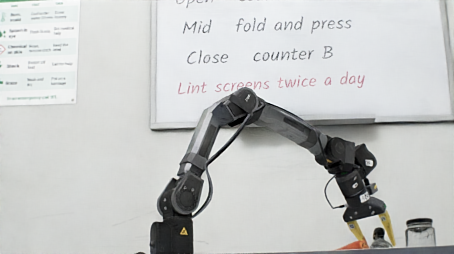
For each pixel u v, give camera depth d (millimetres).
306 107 2455
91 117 2476
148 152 2441
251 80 2482
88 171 2430
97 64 2522
